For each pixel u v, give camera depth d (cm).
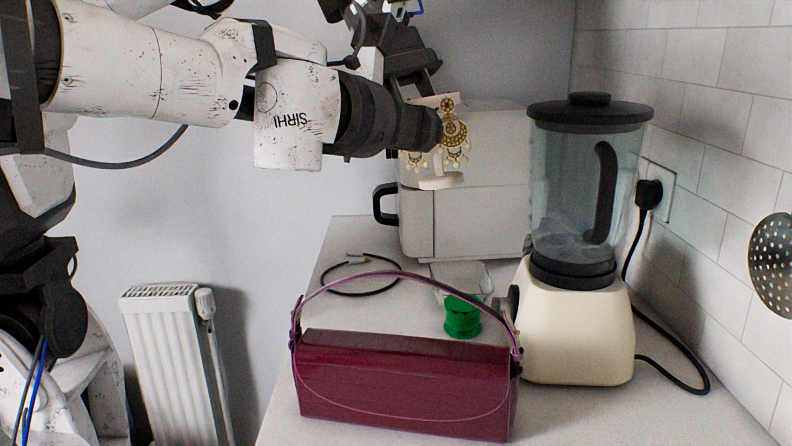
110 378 82.0
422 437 60.9
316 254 141.4
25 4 27.4
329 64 52.1
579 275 65.0
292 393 69.1
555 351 66.2
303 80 44.8
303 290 145.5
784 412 57.4
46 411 69.3
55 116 65.7
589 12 110.3
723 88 66.2
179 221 137.6
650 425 61.6
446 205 99.9
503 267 103.8
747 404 63.5
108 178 133.1
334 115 48.4
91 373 76.8
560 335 65.7
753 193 61.2
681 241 77.1
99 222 137.5
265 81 44.8
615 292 64.6
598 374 66.6
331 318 87.1
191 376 143.5
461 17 119.7
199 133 129.0
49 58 28.9
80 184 133.6
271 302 146.8
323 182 134.0
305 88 45.0
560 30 120.9
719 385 68.1
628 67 92.8
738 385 65.1
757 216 60.7
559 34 121.3
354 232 124.7
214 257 141.5
